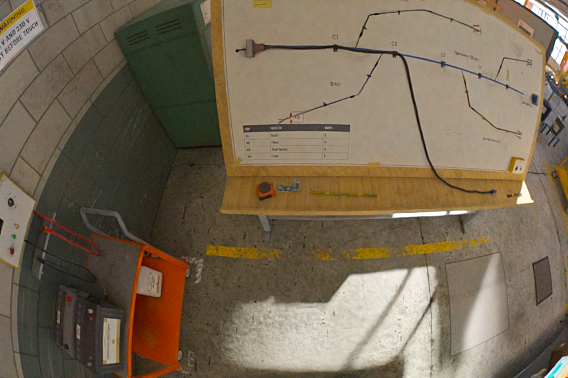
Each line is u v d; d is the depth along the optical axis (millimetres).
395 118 850
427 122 841
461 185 943
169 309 1218
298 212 919
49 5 320
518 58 566
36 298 460
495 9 1450
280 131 915
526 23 983
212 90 1555
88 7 636
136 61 1232
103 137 1125
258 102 858
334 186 984
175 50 1217
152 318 1174
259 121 898
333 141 923
